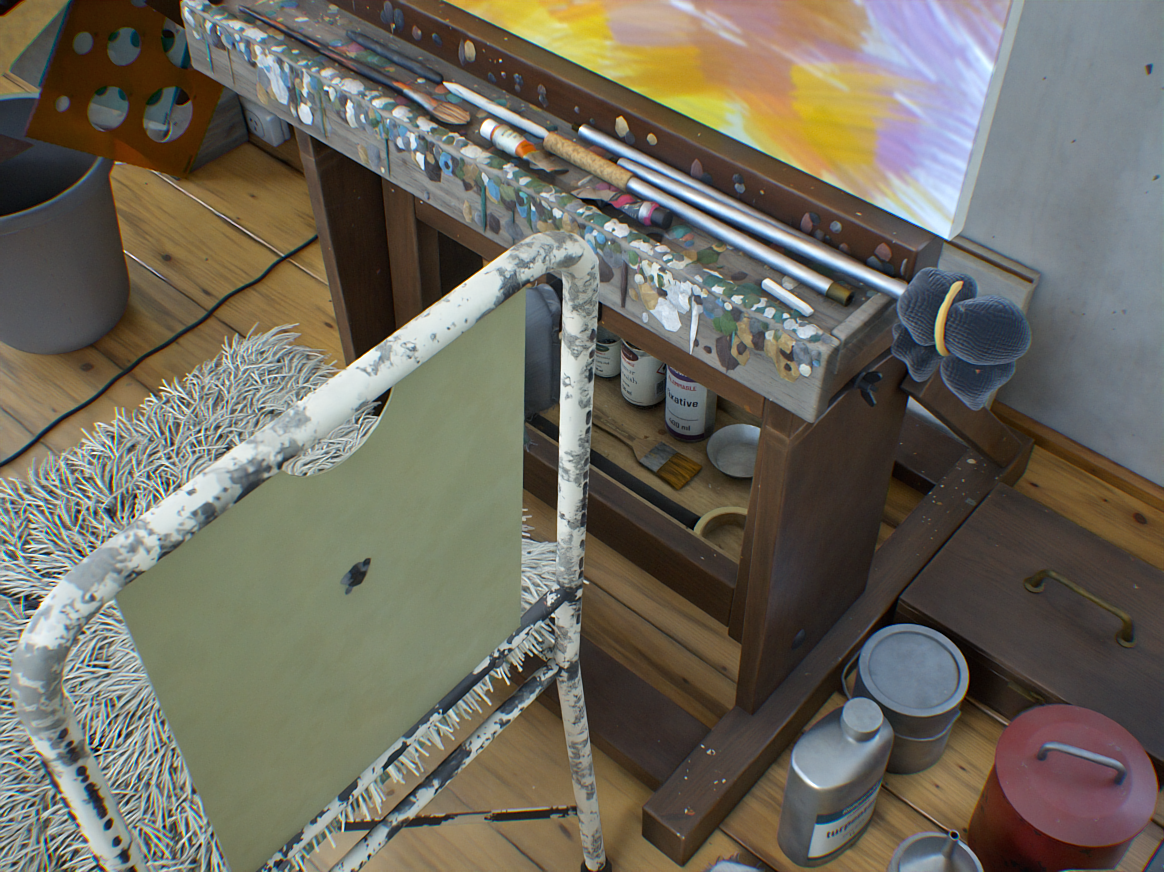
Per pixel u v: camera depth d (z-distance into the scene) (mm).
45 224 1683
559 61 1130
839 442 1204
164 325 1959
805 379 946
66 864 929
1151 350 1576
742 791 1422
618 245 1005
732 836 1413
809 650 1474
